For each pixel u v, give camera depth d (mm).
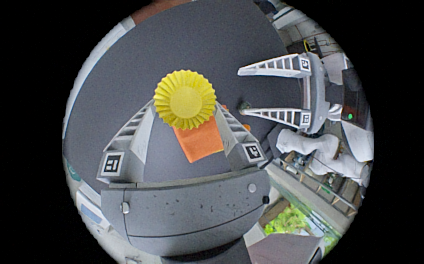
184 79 105
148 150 375
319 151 336
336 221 370
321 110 83
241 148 77
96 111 211
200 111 137
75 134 159
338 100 53
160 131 370
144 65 245
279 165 1690
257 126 533
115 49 144
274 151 637
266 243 54
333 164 249
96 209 239
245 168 76
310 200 868
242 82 411
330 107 77
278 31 911
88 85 140
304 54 64
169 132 385
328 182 671
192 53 293
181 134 380
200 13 198
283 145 568
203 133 411
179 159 444
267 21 278
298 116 102
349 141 78
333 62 50
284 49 398
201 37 269
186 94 126
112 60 164
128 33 133
